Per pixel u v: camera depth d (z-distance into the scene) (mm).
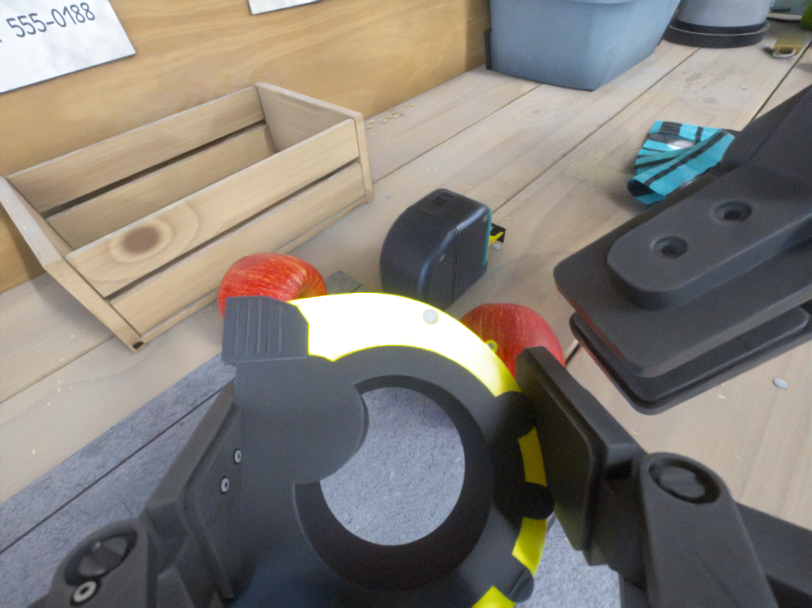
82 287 259
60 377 302
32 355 319
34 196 349
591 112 563
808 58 649
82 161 363
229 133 453
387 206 433
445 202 282
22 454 260
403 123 582
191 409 272
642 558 63
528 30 611
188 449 74
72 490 239
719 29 698
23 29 304
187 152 441
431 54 641
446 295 298
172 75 394
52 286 378
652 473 63
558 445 80
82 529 224
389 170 488
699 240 68
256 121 470
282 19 444
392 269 279
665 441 237
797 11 819
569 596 188
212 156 451
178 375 296
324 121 399
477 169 475
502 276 345
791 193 64
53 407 284
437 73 674
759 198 66
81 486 241
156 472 243
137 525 61
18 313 355
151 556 58
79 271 253
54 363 312
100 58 345
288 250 382
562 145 502
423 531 211
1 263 369
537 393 89
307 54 487
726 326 65
